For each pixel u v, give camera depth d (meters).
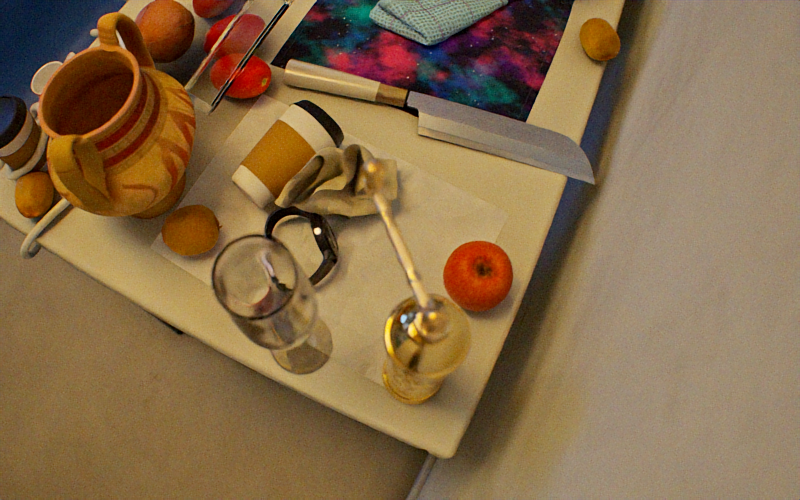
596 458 0.274
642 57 0.667
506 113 0.637
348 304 0.559
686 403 0.203
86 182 0.426
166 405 1.228
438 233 0.586
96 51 0.454
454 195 0.601
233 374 1.259
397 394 0.514
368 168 0.352
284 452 1.202
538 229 0.590
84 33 1.021
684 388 0.211
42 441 1.180
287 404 1.239
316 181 0.531
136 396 1.232
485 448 0.623
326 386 0.532
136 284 0.562
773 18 0.241
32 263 1.338
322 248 0.539
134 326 1.290
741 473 0.140
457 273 0.517
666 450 0.200
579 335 0.442
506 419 0.585
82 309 1.300
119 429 1.203
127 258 0.571
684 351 0.228
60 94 0.458
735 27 0.307
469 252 0.520
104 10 1.036
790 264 0.163
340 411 0.544
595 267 0.492
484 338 0.550
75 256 0.571
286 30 0.676
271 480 1.179
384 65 0.657
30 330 1.276
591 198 0.671
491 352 0.545
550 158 0.615
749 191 0.220
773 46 0.234
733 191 0.239
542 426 0.422
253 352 0.541
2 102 0.517
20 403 1.209
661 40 0.569
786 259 0.167
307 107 0.559
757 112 0.236
